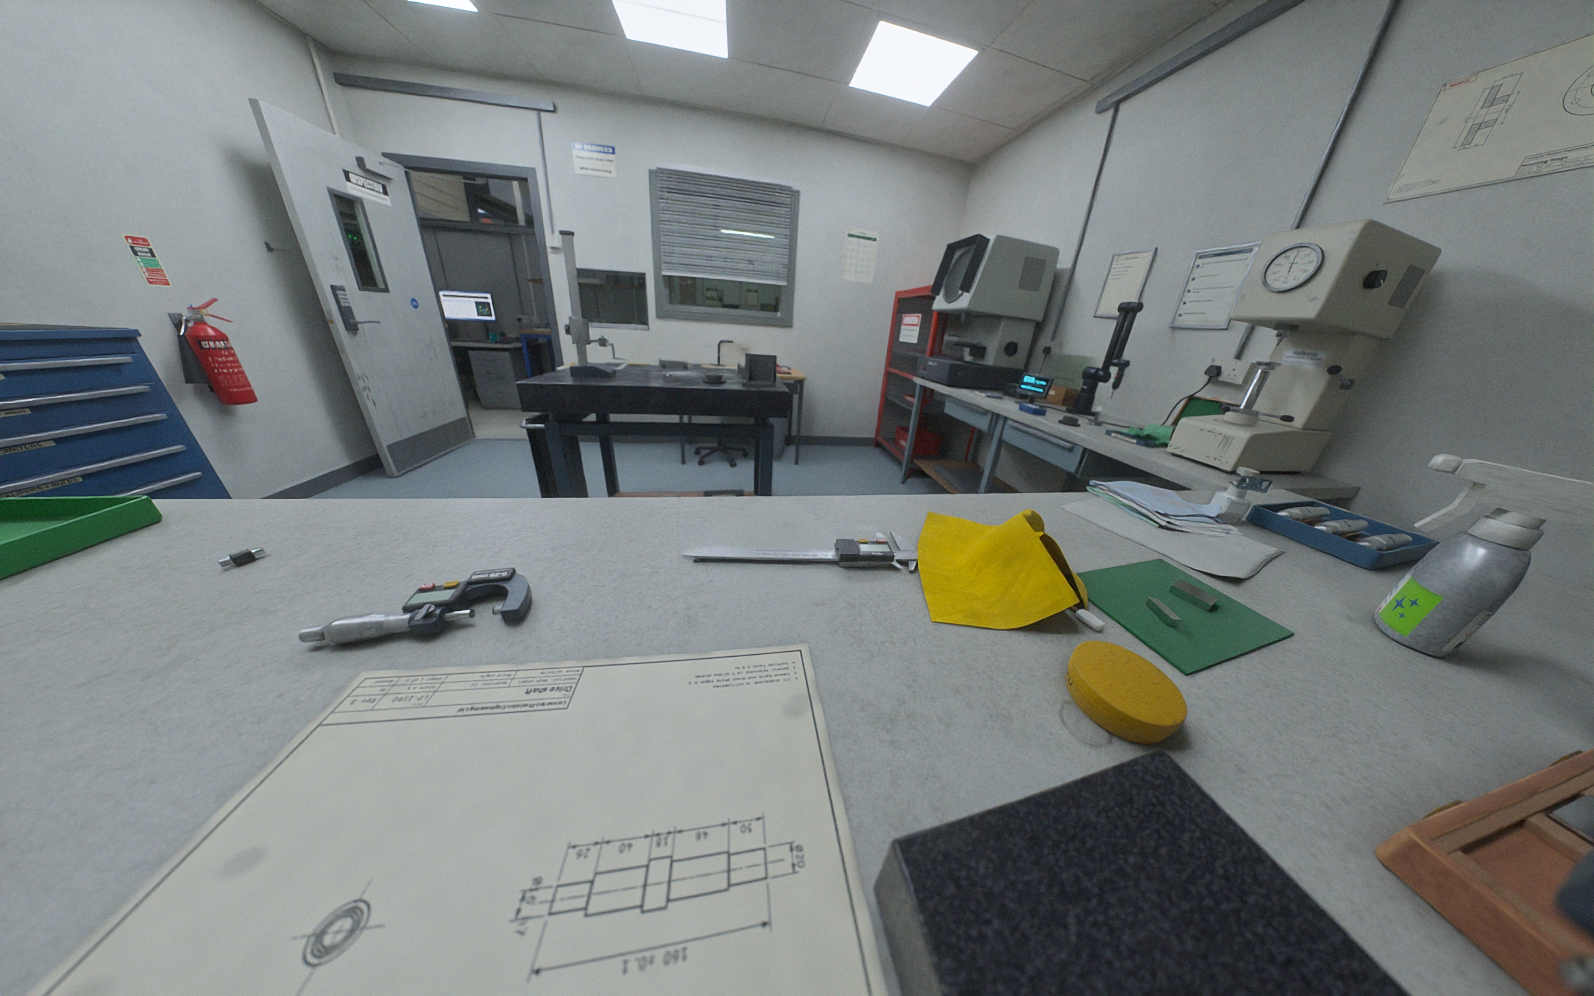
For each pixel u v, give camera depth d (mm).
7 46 988
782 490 2657
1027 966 98
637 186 2577
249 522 334
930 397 3699
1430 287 900
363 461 2284
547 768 177
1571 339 713
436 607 249
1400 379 958
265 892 122
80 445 907
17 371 807
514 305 4184
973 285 2060
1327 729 227
